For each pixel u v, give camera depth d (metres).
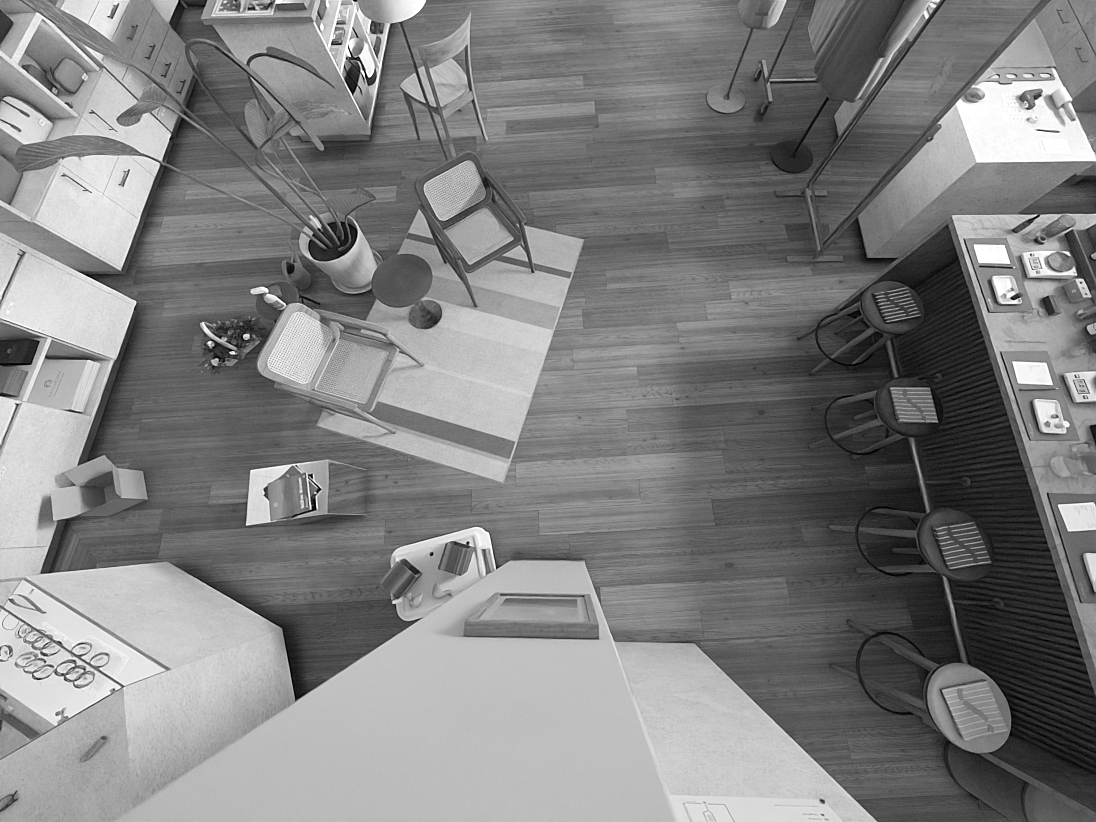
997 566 2.133
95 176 2.942
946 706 1.694
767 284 3.014
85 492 2.585
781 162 3.316
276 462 2.728
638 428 2.730
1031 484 1.702
